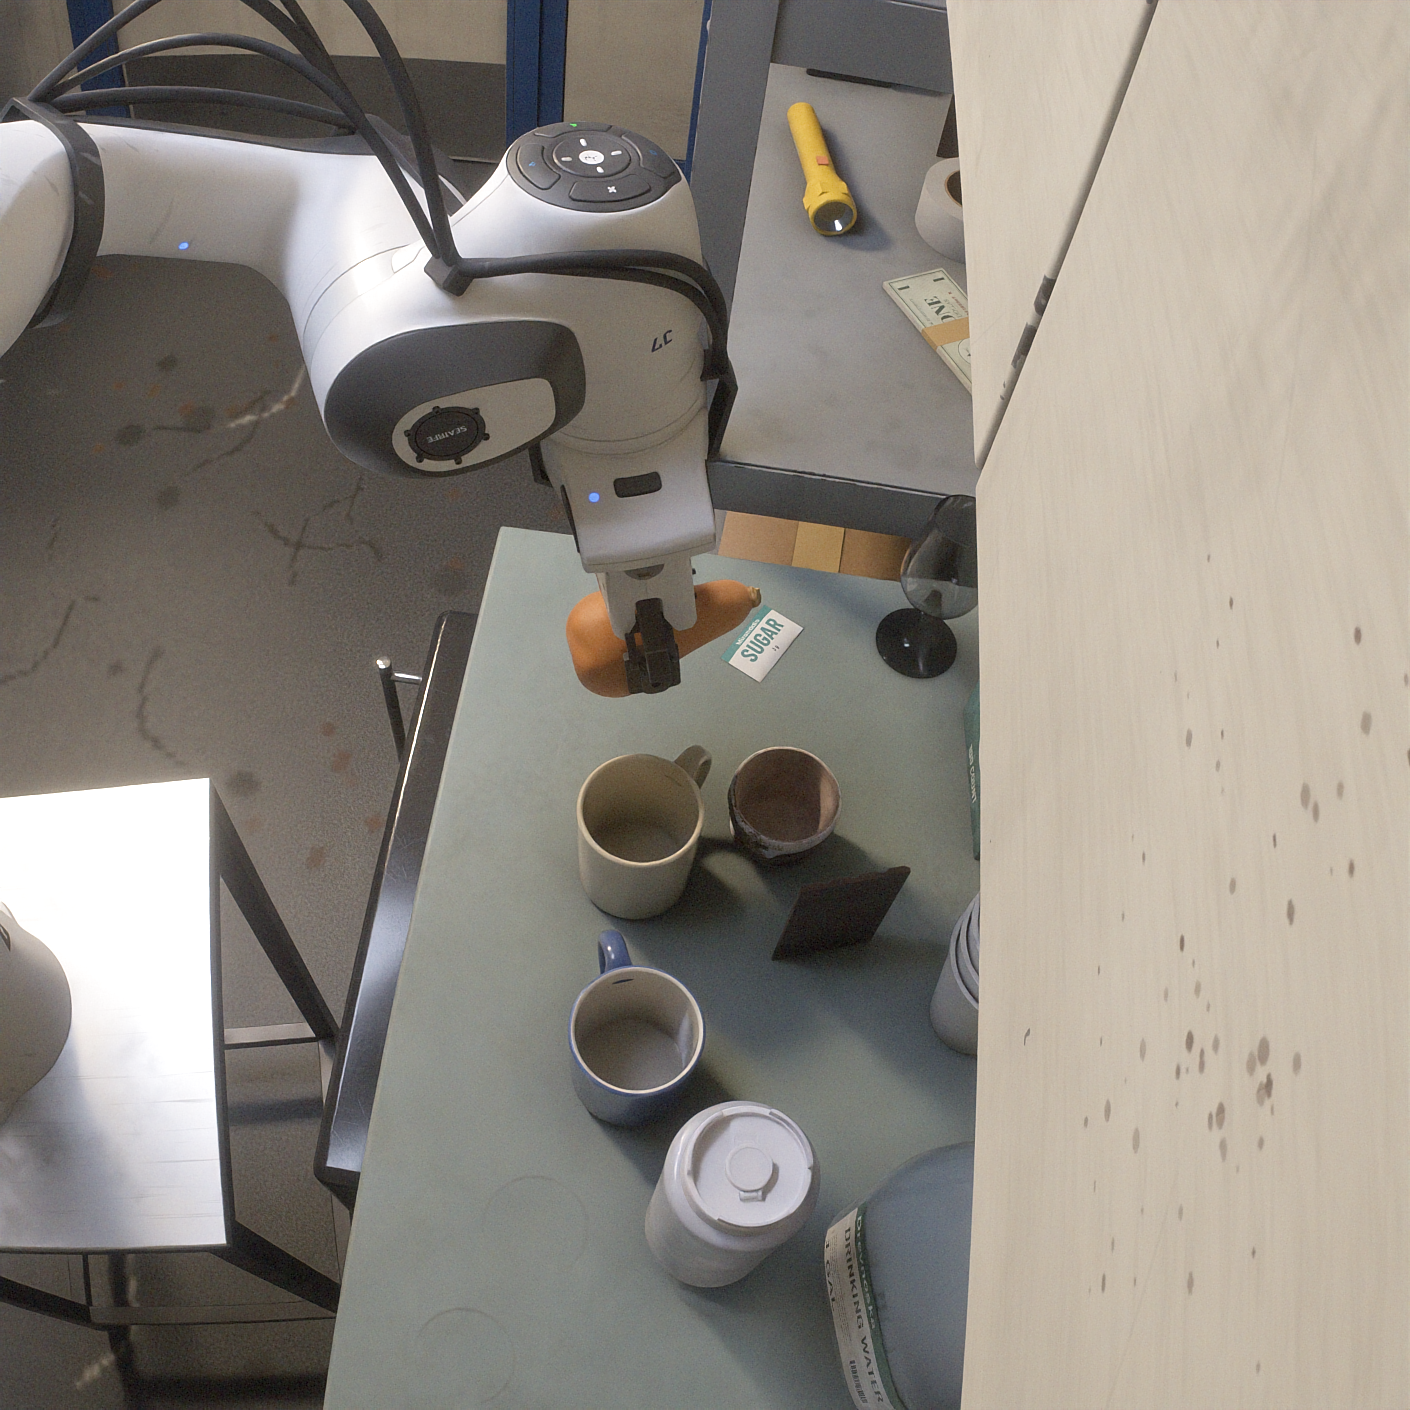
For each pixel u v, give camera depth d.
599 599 0.793
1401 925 0.108
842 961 0.877
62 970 0.904
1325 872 0.124
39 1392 1.353
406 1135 0.785
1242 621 0.154
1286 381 0.147
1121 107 0.223
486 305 0.502
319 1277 1.148
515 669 0.969
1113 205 0.225
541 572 1.017
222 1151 0.862
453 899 0.871
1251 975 0.138
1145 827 0.178
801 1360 0.737
